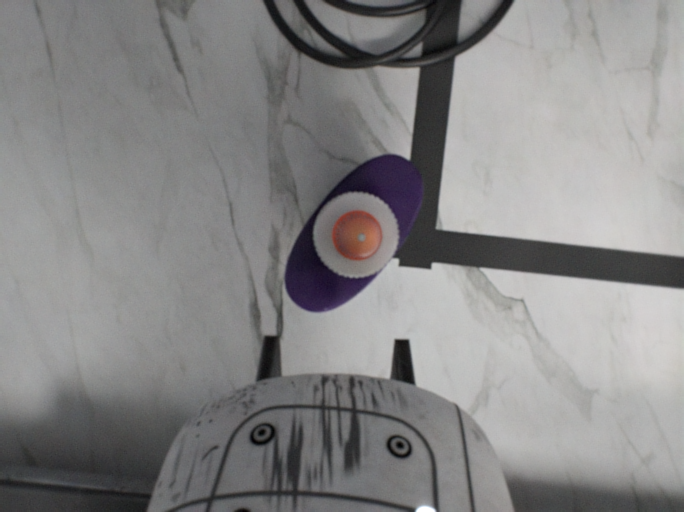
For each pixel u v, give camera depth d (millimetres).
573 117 280
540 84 279
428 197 280
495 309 286
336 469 89
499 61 278
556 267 285
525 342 287
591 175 283
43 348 280
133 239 278
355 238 132
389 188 177
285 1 273
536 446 291
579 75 279
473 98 278
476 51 277
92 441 284
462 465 97
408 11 270
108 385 282
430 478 91
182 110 274
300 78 275
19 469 277
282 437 95
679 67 280
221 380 284
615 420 291
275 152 277
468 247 283
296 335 283
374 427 97
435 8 264
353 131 278
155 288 280
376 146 278
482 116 279
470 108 279
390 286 283
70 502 238
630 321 288
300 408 100
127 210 277
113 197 276
